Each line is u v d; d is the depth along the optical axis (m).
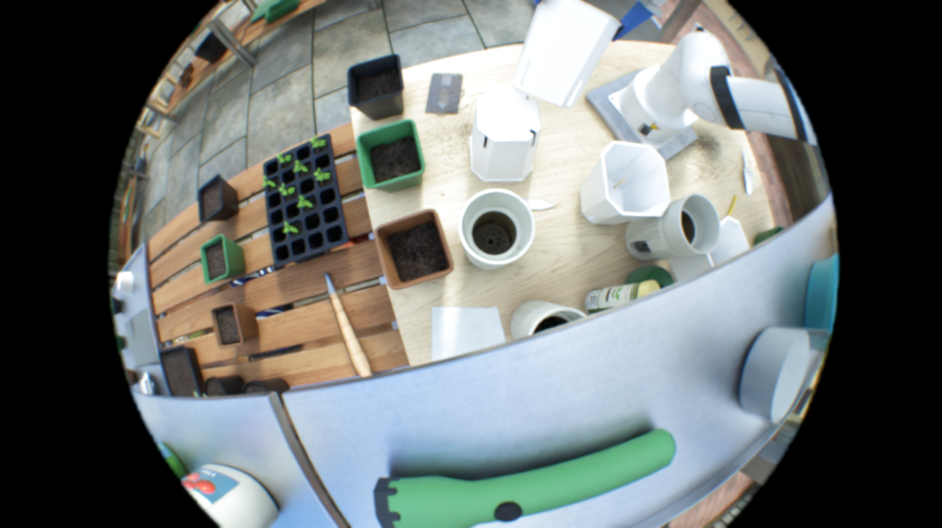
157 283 0.645
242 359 1.182
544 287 0.542
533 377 0.171
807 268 0.172
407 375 0.171
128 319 0.638
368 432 0.169
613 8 0.983
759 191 0.551
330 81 1.500
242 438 0.168
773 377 0.126
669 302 0.172
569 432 0.169
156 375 0.628
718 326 0.171
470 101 0.559
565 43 0.314
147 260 0.642
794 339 0.121
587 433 0.169
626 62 0.565
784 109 0.163
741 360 0.169
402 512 0.130
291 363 0.635
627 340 0.171
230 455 0.167
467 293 0.542
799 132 0.160
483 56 0.565
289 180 0.634
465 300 0.541
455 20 1.517
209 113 1.507
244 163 1.480
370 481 0.167
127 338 0.629
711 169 0.553
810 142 0.148
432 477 0.154
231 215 0.638
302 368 0.634
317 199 0.602
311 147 0.608
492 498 0.139
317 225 0.647
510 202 0.401
